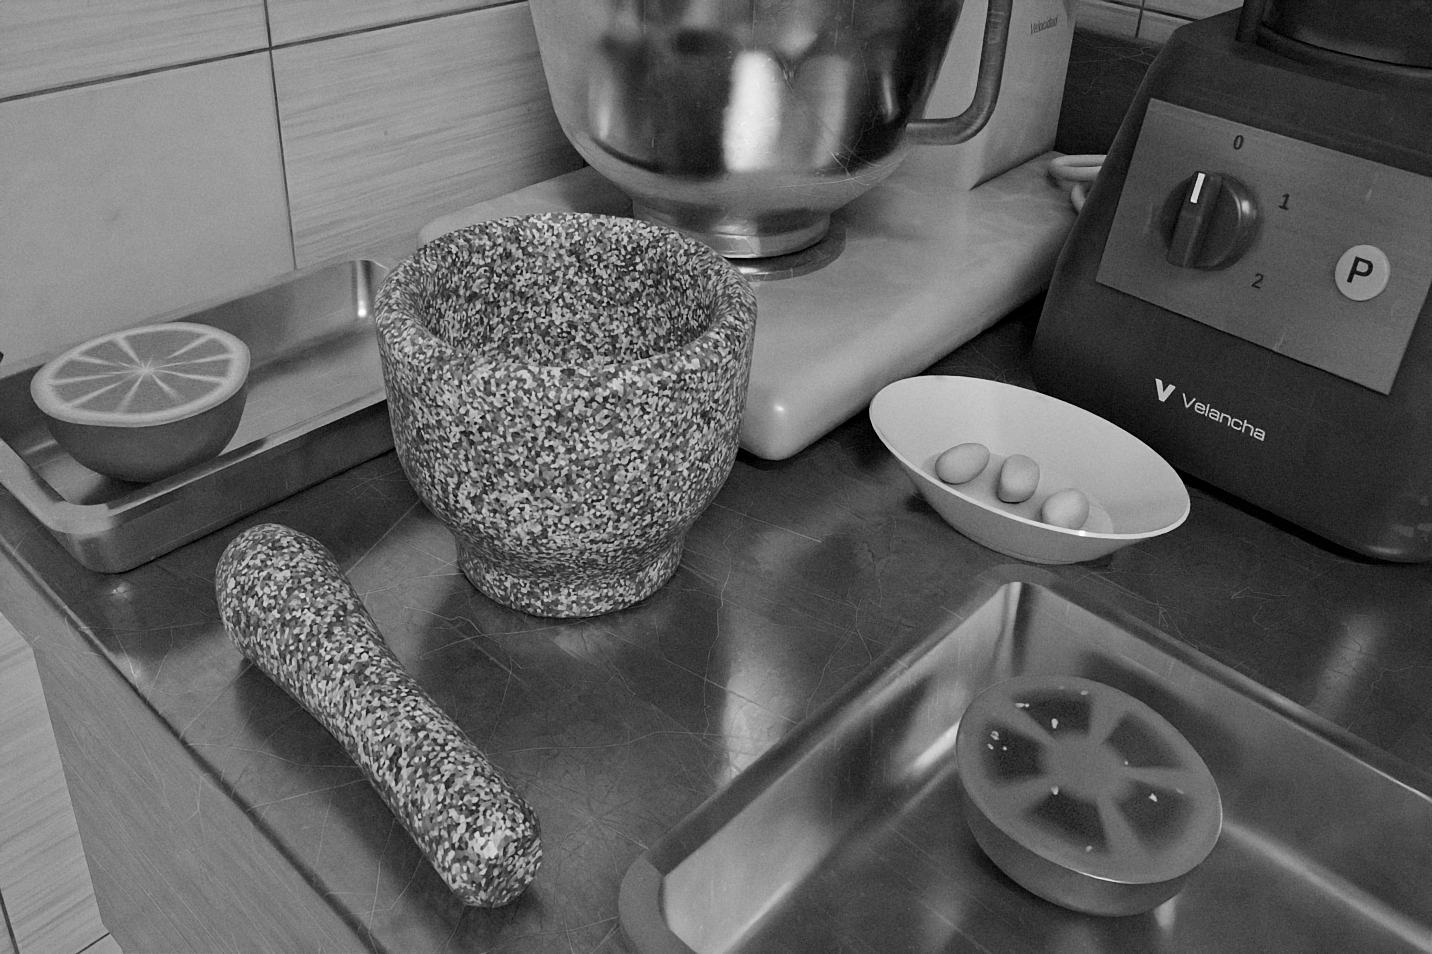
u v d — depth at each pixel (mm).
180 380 464
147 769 407
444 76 669
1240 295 480
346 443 486
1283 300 469
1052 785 330
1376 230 446
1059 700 357
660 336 469
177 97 563
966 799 332
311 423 466
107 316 572
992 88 492
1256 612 453
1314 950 330
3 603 469
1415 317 440
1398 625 451
